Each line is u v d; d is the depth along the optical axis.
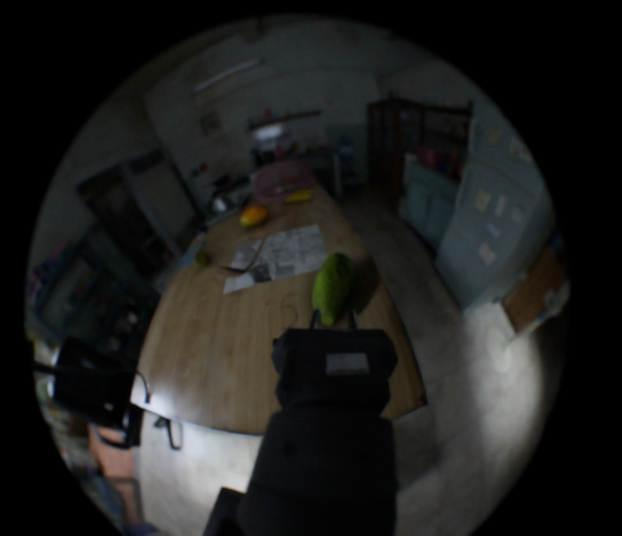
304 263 0.381
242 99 1.056
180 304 0.428
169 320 0.402
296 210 0.576
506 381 0.394
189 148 1.475
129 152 0.689
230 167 1.972
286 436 0.059
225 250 0.528
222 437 0.791
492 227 0.367
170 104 0.687
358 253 0.362
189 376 0.279
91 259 0.601
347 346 0.118
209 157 1.725
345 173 2.034
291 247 0.431
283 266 0.392
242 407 0.228
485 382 0.504
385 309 0.267
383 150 1.297
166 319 0.410
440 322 0.868
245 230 0.579
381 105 0.795
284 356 0.135
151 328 0.412
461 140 0.381
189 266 0.556
